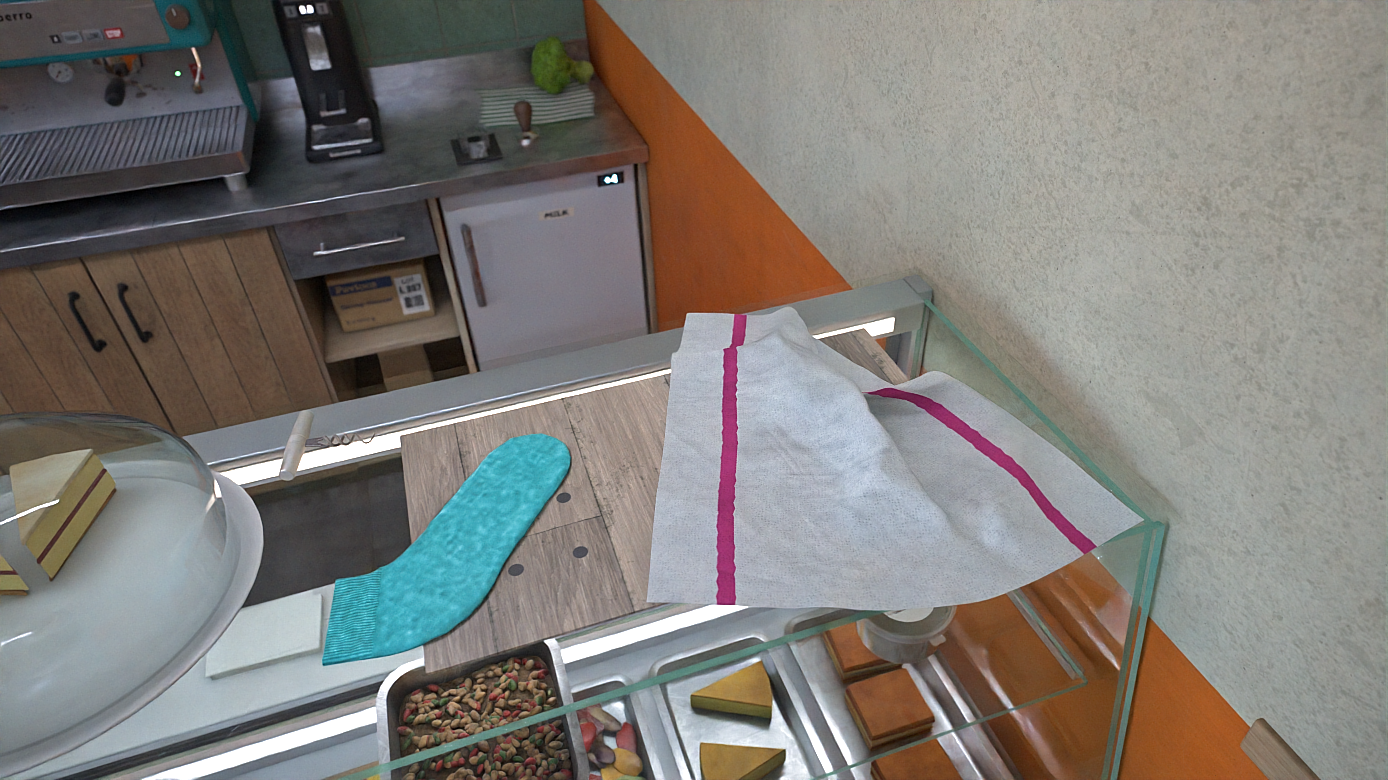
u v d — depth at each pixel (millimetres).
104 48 1817
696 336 948
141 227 1921
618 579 695
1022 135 820
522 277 2335
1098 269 765
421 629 658
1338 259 560
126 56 1888
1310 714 662
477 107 2404
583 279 2398
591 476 785
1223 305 650
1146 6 656
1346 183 545
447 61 2490
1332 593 620
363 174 2098
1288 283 596
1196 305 673
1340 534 603
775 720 1143
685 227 2028
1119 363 766
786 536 722
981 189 900
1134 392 757
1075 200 772
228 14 2136
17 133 2047
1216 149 626
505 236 2251
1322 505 611
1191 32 624
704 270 1957
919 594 676
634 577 696
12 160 2043
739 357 885
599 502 760
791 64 1271
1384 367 548
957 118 912
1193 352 686
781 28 1277
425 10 2404
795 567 697
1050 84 770
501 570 705
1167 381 718
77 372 2076
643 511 750
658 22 1862
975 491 745
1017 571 690
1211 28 609
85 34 1790
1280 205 589
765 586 684
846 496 746
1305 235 577
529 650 877
